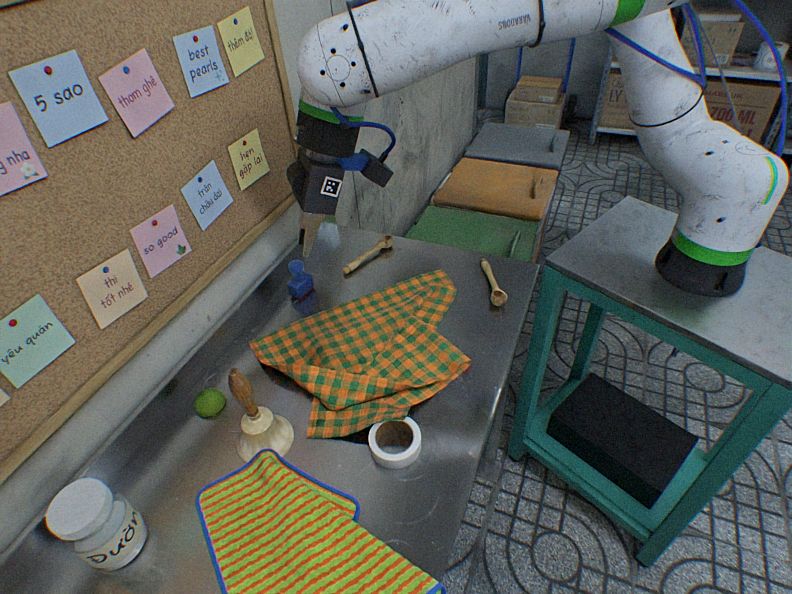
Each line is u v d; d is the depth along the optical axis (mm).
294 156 883
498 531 1317
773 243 2201
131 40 532
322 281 940
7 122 434
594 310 1320
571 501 1366
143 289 625
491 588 1210
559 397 1464
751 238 770
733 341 762
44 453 557
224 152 713
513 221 1437
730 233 765
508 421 1581
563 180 2759
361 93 574
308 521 574
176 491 626
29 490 547
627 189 2642
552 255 962
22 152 452
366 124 712
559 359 1765
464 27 534
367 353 768
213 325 796
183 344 739
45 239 494
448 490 605
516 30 541
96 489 521
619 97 2863
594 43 3088
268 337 830
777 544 1231
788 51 2676
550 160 1720
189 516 599
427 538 562
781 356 732
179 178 644
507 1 520
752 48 2760
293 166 776
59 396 548
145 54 551
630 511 1189
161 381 712
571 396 1345
